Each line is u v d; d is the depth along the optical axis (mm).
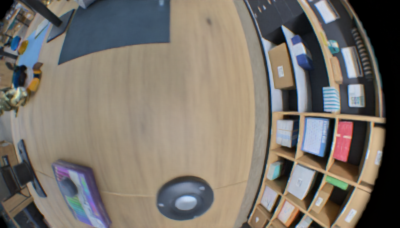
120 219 160
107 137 150
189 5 149
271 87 1086
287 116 1150
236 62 166
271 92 1097
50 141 131
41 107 123
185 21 151
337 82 294
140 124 155
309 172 548
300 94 717
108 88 145
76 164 142
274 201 933
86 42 128
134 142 156
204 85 162
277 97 1102
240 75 169
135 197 161
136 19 138
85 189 122
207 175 173
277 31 789
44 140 128
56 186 135
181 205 157
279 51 863
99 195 149
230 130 172
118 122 151
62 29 107
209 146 170
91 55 136
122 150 154
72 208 118
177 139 163
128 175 157
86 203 123
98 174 151
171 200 154
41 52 106
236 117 172
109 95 146
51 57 117
